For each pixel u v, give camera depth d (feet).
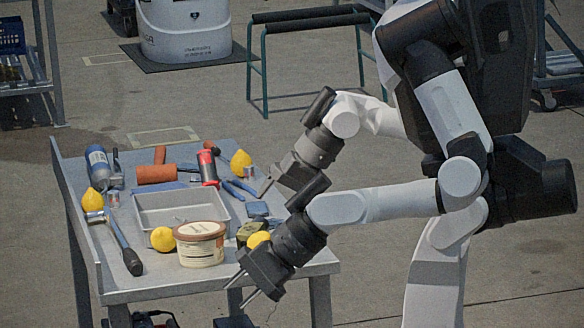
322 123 10.844
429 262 10.222
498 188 10.061
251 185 12.887
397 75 9.750
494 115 9.780
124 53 33.716
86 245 11.055
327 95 10.748
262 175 13.169
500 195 10.050
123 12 35.394
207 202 12.372
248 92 28.000
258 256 9.563
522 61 9.638
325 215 9.334
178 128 26.438
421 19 9.207
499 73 9.696
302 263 9.519
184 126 26.550
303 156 10.864
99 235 11.821
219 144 14.338
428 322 10.434
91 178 13.021
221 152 14.041
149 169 13.106
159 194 12.299
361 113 11.009
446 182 9.109
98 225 12.082
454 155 9.128
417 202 9.250
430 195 9.228
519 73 9.663
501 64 9.677
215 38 31.930
